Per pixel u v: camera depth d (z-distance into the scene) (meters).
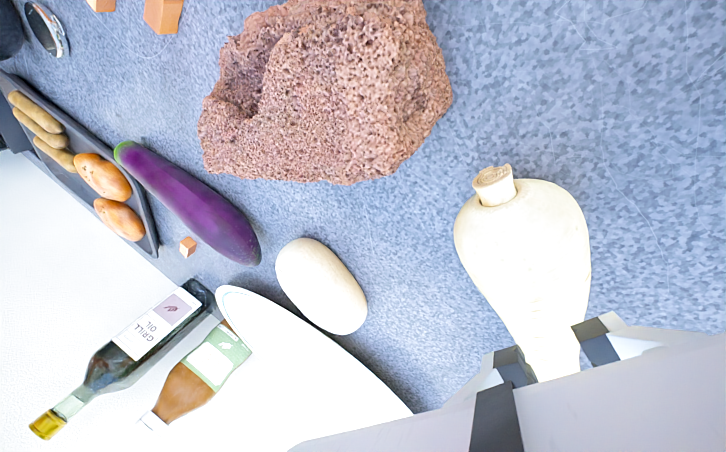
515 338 0.171
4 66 0.403
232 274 0.413
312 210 0.252
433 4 0.131
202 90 0.234
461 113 0.152
